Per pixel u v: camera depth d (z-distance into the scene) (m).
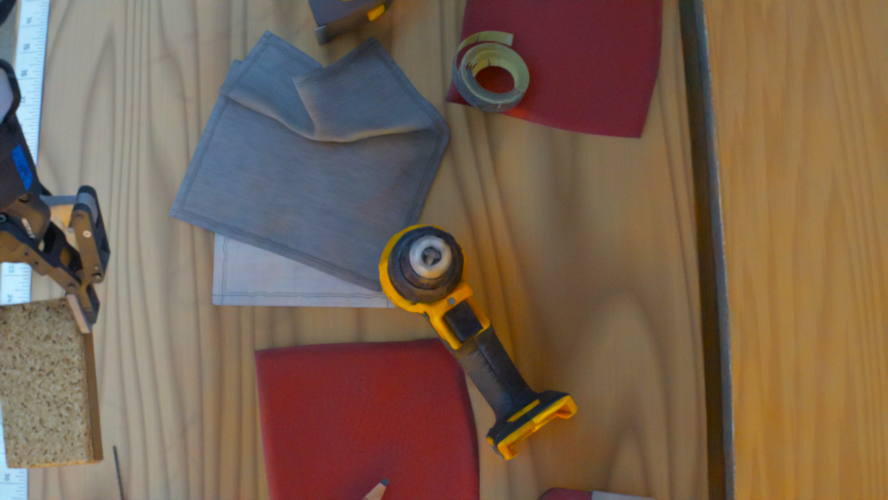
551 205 0.992
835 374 0.684
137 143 1.007
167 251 0.988
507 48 1.001
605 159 0.999
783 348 0.801
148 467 0.952
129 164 1.004
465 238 0.987
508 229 0.988
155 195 0.998
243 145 1.003
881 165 0.598
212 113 1.010
